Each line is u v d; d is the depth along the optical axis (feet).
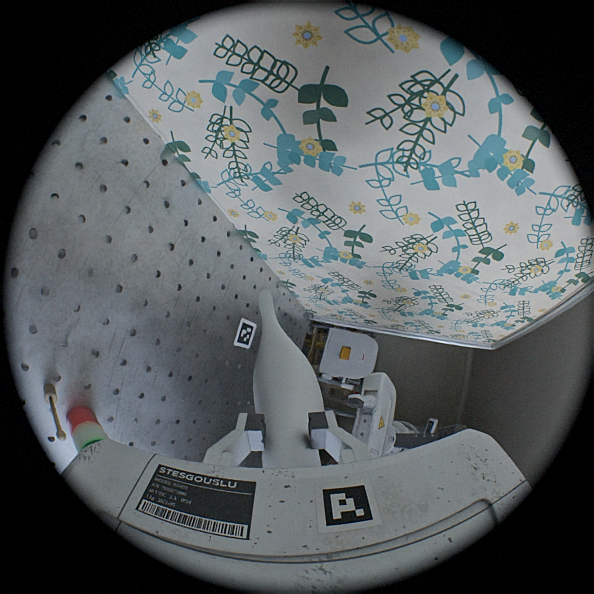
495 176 0.527
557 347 2.692
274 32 0.312
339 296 2.158
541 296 0.937
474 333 1.942
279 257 1.756
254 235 1.536
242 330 1.748
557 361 2.581
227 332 1.582
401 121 0.525
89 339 0.658
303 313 2.867
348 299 2.161
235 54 0.392
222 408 1.589
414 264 1.275
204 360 1.384
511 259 0.843
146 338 0.961
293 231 1.363
